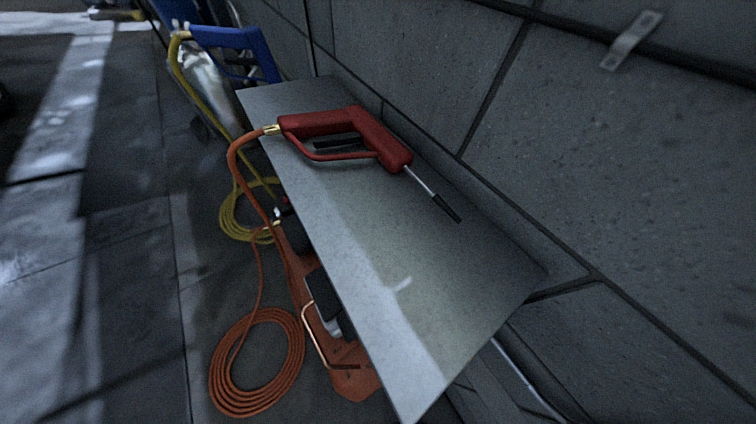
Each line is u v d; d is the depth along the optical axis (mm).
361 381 632
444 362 189
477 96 236
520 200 246
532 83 190
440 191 318
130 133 1726
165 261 1137
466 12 210
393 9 285
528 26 179
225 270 1138
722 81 112
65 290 1013
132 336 931
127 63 2442
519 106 206
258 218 1350
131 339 924
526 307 308
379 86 385
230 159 341
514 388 428
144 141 1684
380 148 322
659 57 124
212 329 973
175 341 934
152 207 1330
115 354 889
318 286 515
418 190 315
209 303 1036
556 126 188
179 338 942
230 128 1295
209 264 1149
